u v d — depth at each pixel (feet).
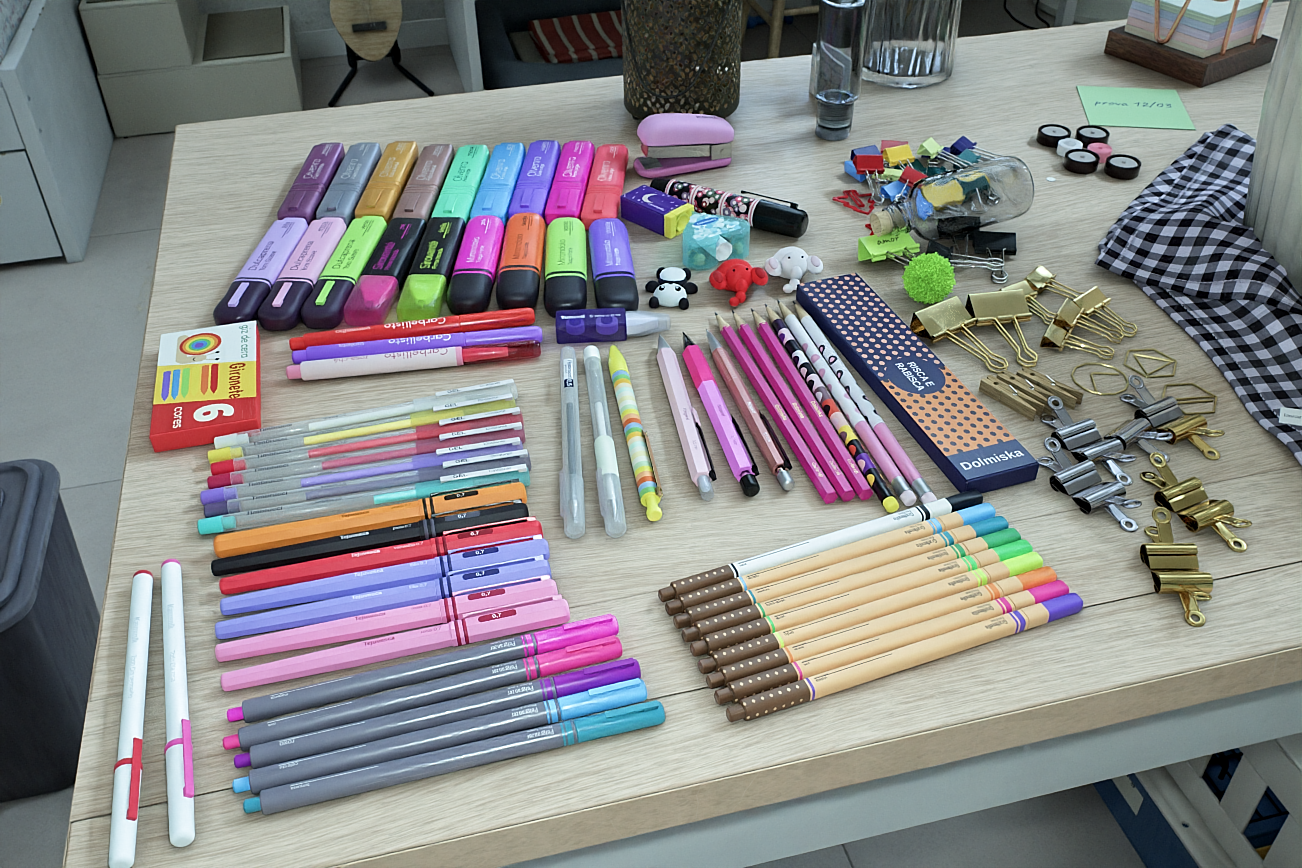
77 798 1.430
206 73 8.724
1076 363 2.115
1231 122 2.915
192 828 1.372
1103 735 1.892
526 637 1.587
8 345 6.670
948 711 1.512
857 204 2.584
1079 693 1.533
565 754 1.469
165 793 1.434
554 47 9.370
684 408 1.978
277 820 1.402
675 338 2.199
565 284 2.263
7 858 4.117
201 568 1.739
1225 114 2.953
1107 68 3.203
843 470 1.873
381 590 1.654
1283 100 2.137
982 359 2.115
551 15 9.921
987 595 1.639
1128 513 1.801
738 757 1.462
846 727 1.495
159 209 7.947
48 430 6.043
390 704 1.508
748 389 2.069
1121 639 1.603
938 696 1.531
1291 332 2.122
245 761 1.448
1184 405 2.012
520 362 2.145
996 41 3.375
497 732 1.480
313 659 1.560
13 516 4.115
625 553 1.750
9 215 7.118
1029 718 1.530
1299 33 2.076
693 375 2.070
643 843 1.752
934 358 2.074
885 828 1.898
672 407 2.001
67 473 5.769
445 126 2.971
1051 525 1.783
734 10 2.917
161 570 1.711
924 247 2.452
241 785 1.420
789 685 1.519
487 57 9.006
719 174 2.734
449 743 1.467
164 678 1.576
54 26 7.654
